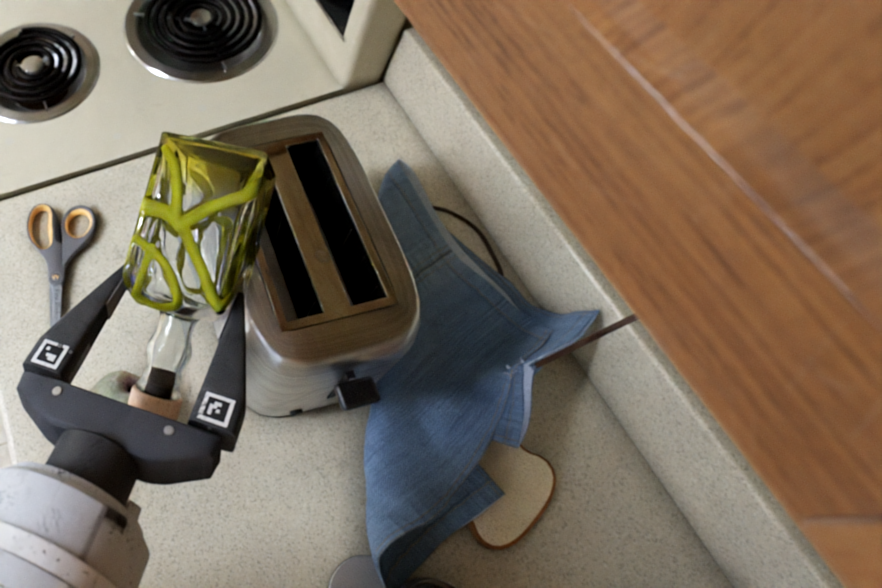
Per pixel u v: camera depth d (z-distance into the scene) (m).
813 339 0.138
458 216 0.736
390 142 0.795
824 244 0.131
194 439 0.324
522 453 0.595
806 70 0.127
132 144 0.801
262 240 0.599
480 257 0.712
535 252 0.657
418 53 0.745
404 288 0.497
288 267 0.569
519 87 0.199
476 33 0.210
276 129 0.579
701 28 0.146
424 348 0.642
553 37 0.180
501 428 0.576
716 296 0.157
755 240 0.143
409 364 0.622
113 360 0.665
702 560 0.559
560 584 0.553
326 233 0.601
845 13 0.116
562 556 0.564
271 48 0.875
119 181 0.778
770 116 0.138
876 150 0.121
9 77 0.845
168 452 0.319
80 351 0.384
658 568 0.557
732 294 0.152
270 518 0.585
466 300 0.676
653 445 0.583
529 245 0.662
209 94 0.838
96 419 0.334
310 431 0.623
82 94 0.841
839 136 0.127
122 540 0.275
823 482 0.146
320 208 0.608
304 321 0.484
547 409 0.627
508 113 0.208
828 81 0.124
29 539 0.258
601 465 0.600
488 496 0.570
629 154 0.168
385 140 0.797
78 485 0.281
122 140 0.804
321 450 0.614
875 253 0.125
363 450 0.613
